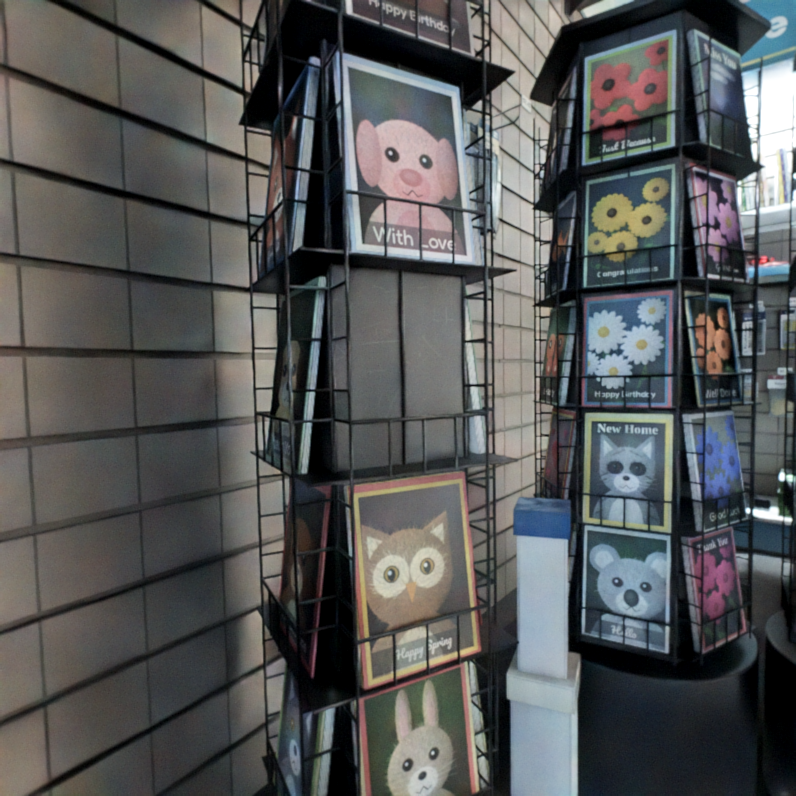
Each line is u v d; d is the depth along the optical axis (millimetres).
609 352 803
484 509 1363
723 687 764
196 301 699
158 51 664
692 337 770
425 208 462
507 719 1111
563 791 720
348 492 459
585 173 820
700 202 760
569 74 877
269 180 545
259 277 525
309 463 508
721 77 769
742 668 787
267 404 796
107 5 602
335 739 492
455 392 519
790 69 2245
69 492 580
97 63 595
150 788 661
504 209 1422
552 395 898
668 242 758
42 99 552
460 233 478
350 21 414
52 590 569
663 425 781
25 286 544
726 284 785
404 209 451
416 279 492
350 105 436
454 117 488
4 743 537
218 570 733
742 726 785
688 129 765
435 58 465
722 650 838
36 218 550
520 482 1540
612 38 796
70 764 587
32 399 551
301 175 443
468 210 468
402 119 460
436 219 466
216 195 719
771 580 1808
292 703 551
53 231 563
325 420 453
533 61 1555
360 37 434
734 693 772
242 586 766
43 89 564
